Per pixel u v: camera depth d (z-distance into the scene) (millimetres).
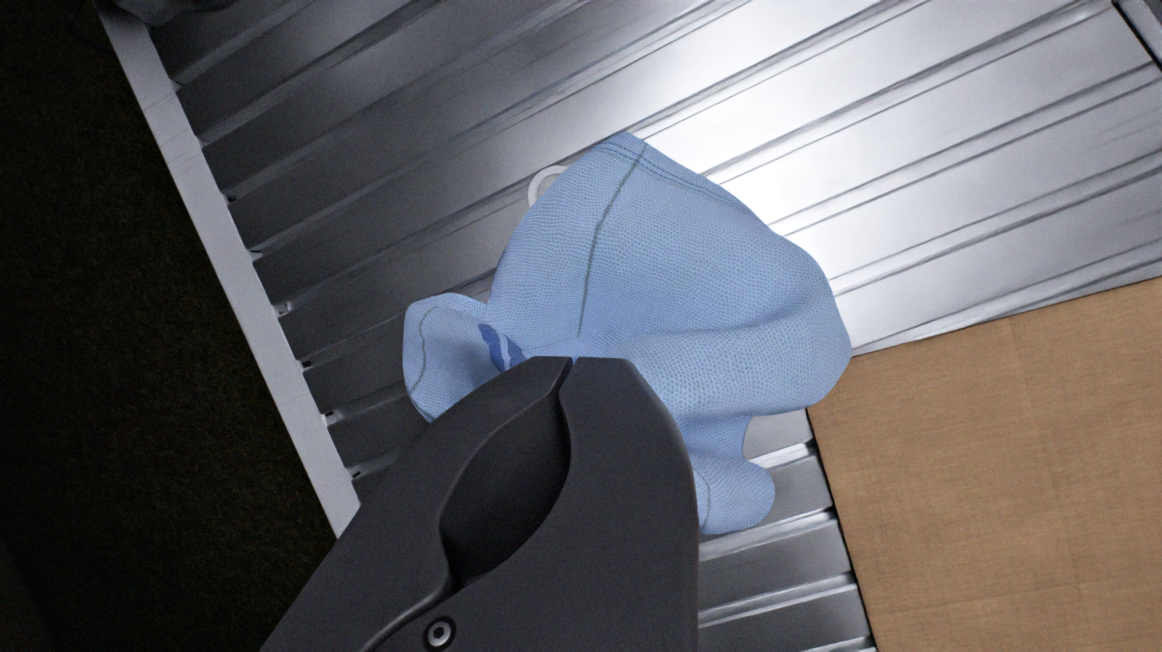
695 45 258
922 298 253
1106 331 237
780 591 296
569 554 77
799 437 272
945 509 259
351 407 333
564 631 67
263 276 319
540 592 73
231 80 307
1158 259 234
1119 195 233
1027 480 251
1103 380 240
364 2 286
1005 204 242
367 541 84
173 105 319
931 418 255
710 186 259
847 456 265
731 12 253
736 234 231
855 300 259
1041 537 253
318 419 328
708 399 178
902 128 246
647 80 264
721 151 262
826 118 253
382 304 307
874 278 259
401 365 310
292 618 74
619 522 81
